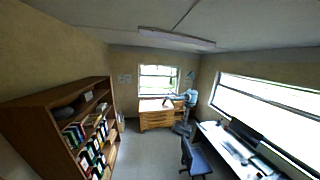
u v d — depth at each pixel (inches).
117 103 100.20
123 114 107.20
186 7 20.45
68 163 23.66
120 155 66.56
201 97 112.52
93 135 38.27
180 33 40.43
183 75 112.43
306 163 33.59
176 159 68.13
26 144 18.28
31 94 21.31
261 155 47.02
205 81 104.70
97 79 44.96
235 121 59.67
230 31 30.86
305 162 34.02
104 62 70.61
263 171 38.03
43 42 24.34
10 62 17.45
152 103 98.79
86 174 29.32
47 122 18.20
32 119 17.00
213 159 69.08
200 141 87.31
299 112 36.52
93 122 42.18
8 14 16.57
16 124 16.30
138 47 86.67
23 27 19.34
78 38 39.54
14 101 17.16
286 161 36.93
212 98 98.26
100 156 42.38
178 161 66.59
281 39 29.73
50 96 21.46
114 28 38.24
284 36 27.01
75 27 36.76
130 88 98.84
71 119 25.99
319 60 29.36
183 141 50.39
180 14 24.03
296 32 23.15
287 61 38.21
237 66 64.84
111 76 87.99
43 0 18.29
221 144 55.29
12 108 15.18
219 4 17.79
